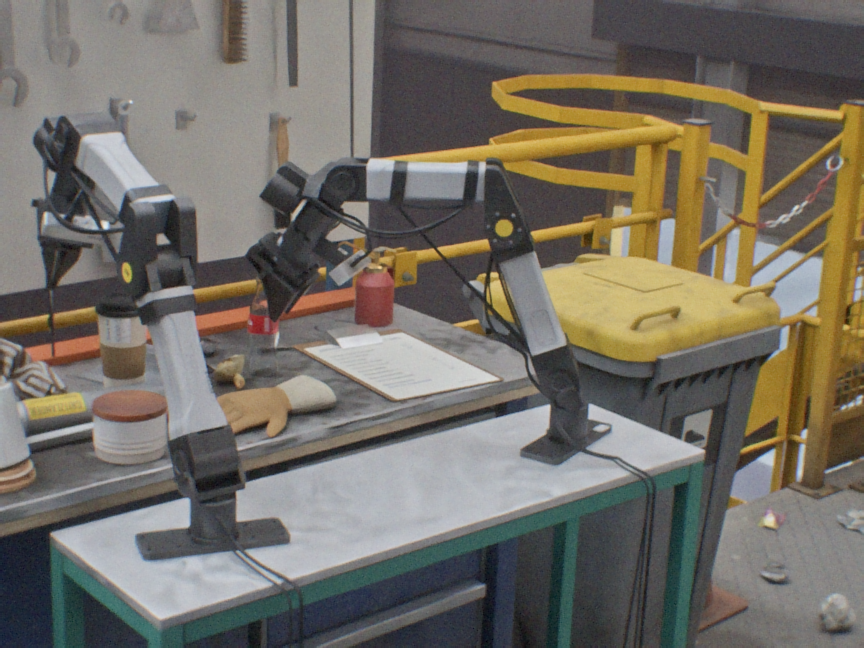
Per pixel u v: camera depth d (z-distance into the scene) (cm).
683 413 303.1
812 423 443.9
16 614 217.0
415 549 209.8
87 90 256.6
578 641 318.5
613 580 308.6
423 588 272.2
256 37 276.1
